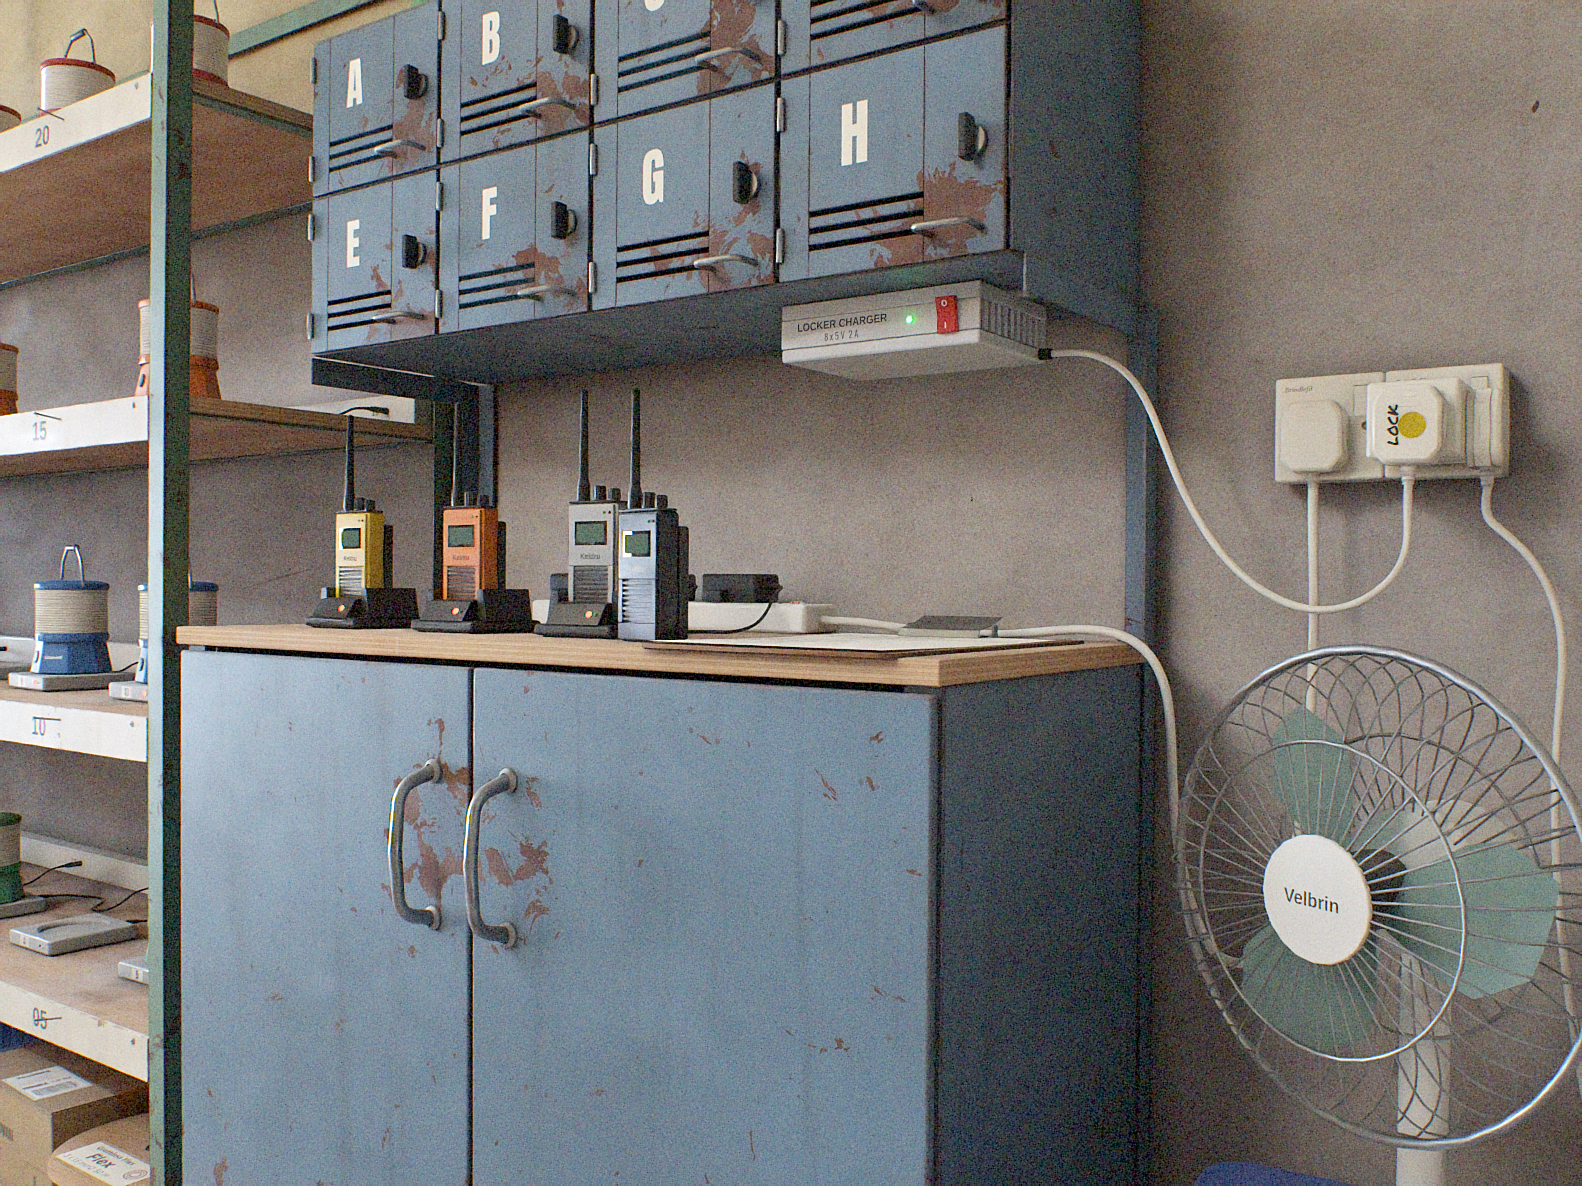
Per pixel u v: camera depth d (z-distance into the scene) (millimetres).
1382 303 1123
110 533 2273
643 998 1042
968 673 925
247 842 1341
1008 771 992
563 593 1227
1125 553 1242
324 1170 1273
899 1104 911
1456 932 763
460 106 1368
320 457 1940
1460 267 1089
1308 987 854
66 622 1803
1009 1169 1002
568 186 1281
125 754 1491
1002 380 1323
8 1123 1843
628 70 1239
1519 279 1064
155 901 1459
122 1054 1499
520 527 1706
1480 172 1079
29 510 2437
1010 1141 1003
